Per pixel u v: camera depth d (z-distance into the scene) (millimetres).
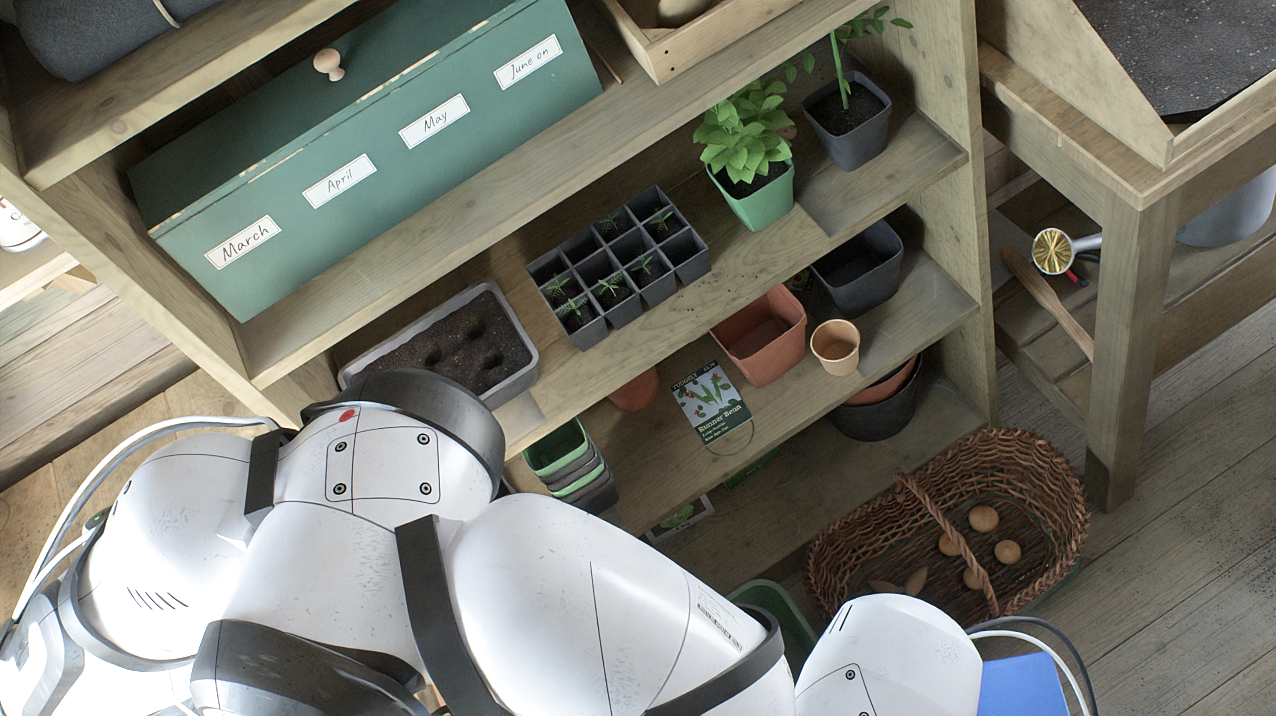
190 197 1001
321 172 1038
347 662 513
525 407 1354
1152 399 1975
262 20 848
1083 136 1240
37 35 817
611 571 534
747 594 1838
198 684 520
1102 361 1546
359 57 1045
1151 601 1790
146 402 1459
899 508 1893
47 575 794
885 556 1919
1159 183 1179
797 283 1760
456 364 1370
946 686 644
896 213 1752
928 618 665
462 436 595
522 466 1721
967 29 1217
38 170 827
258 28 843
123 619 652
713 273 1385
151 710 851
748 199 1332
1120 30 1258
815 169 1431
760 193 1335
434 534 543
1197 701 1693
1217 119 1167
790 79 1284
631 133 1100
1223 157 1258
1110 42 1258
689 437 1664
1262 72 1181
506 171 1122
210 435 616
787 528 1930
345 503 552
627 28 1112
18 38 939
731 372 1706
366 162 1055
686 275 1368
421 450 579
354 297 1085
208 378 1451
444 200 1124
